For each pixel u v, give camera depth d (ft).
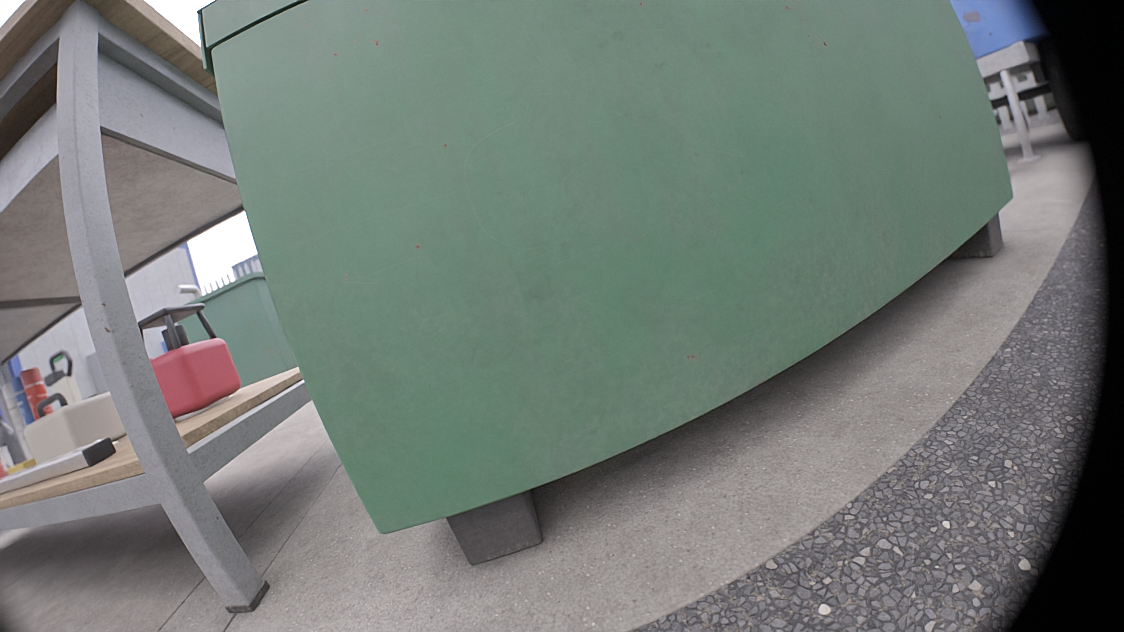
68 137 0.809
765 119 0.910
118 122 1.124
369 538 1.297
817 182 0.933
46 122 0.985
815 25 0.906
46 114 0.982
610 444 0.930
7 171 0.972
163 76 1.384
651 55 0.879
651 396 0.930
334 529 1.425
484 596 0.863
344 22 0.822
